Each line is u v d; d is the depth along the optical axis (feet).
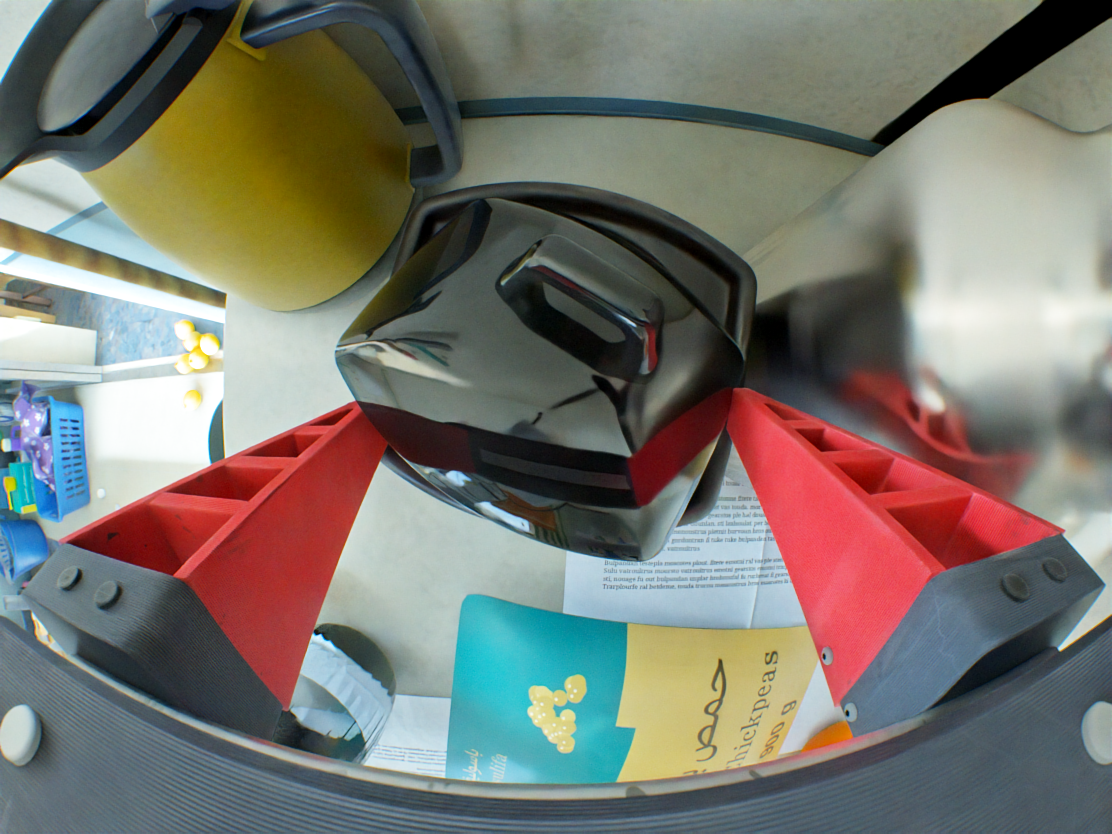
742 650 0.697
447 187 0.794
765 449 0.288
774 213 0.811
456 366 0.272
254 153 0.341
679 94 0.724
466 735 0.706
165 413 3.661
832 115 0.706
